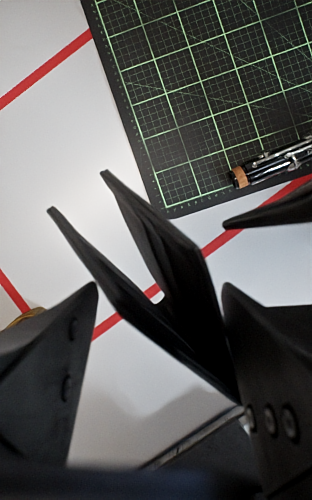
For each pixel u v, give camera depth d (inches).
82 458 19.47
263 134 17.91
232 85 17.86
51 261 18.95
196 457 17.26
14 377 2.74
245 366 4.42
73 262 18.89
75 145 18.55
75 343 4.51
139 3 17.86
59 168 18.65
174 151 18.18
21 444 2.91
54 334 3.67
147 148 18.24
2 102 18.61
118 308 4.18
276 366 3.33
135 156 18.29
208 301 5.13
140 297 6.82
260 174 16.75
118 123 18.38
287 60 17.66
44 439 3.46
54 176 18.69
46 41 18.33
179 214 18.34
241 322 4.51
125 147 18.42
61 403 3.98
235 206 18.31
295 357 2.88
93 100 18.37
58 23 18.25
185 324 8.36
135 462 19.33
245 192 18.11
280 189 18.15
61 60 18.34
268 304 18.50
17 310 19.19
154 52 17.96
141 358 18.99
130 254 18.72
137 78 18.07
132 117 18.19
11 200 18.87
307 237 18.22
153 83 18.04
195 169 18.18
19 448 2.87
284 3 17.52
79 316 4.67
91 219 18.72
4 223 18.96
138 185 18.50
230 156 18.05
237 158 18.04
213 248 18.48
